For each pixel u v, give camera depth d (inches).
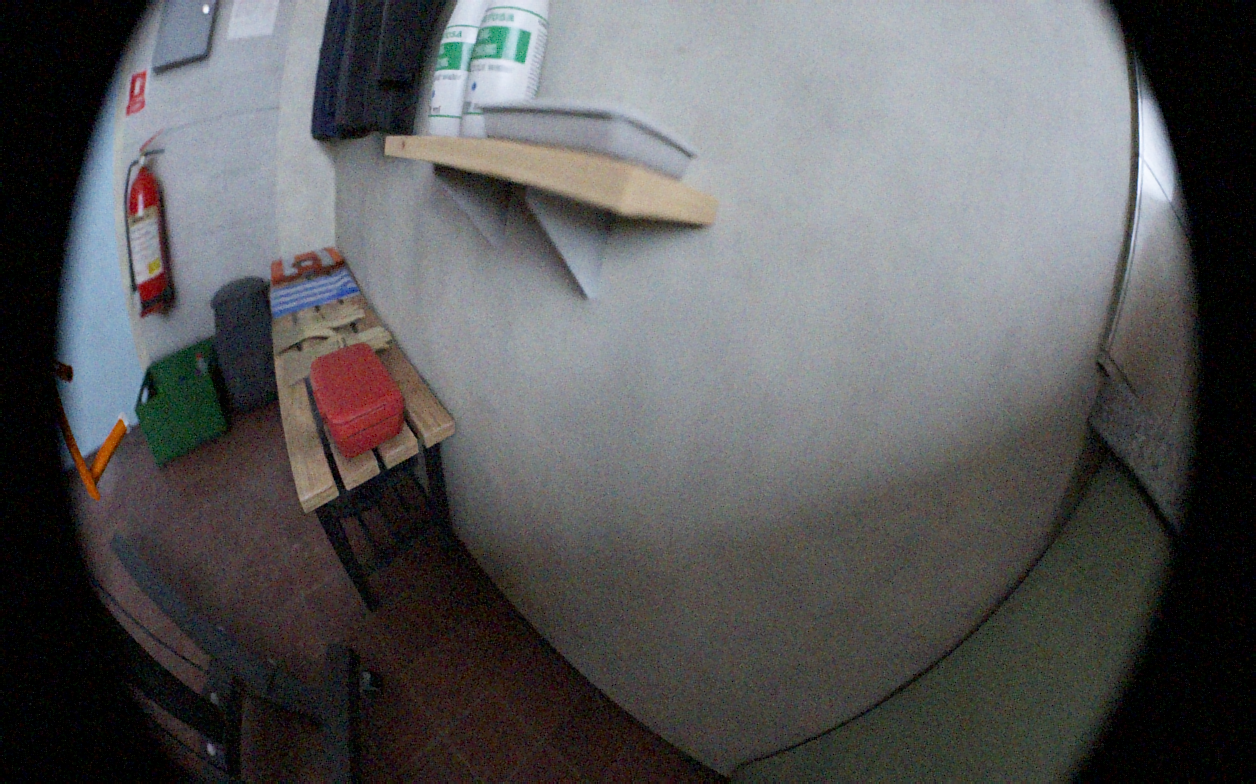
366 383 17.47
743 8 6.99
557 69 11.08
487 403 19.70
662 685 17.90
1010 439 5.48
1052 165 3.05
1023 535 5.17
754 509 11.19
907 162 6.01
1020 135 3.56
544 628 25.54
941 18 3.84
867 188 6.87
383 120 14.33
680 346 11.35
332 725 9.84
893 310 7.26
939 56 4.39
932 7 3.86
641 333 12.10
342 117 15.99
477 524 26.82
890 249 6.93
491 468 21.76
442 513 27.04
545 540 20.13
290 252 35.54
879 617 8.94
